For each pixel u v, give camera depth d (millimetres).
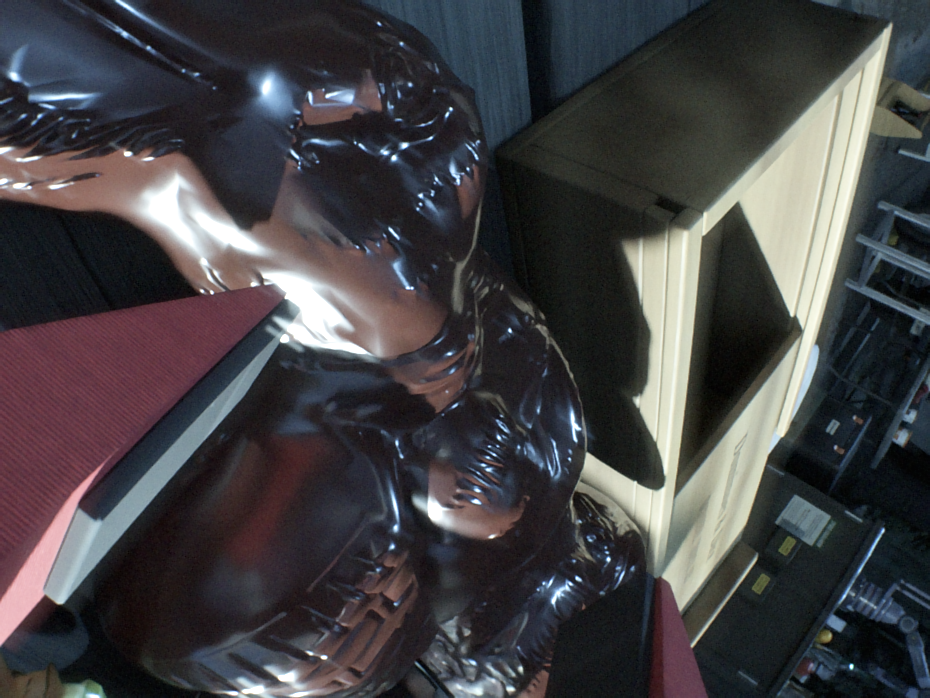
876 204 4188
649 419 191
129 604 91
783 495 3487
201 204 72
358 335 87
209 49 63
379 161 83
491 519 107
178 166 68
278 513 92
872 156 3622
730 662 2951
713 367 341
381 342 89
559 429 126
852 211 3785
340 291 82
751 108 161
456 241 93
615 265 159
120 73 58
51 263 100
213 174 70
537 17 159
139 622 90
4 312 97
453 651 143
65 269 102
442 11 133
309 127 75
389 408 95
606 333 179
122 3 54
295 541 91
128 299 113
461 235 94
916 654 3059
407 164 86
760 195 255
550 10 157
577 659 72
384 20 85
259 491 93
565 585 153
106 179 64
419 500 103
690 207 141
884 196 4356
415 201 87
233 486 93
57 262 100
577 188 151
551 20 159
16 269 96
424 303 88
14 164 55
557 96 173
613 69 182
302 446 94
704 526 315
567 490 127
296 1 76
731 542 406
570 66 170
